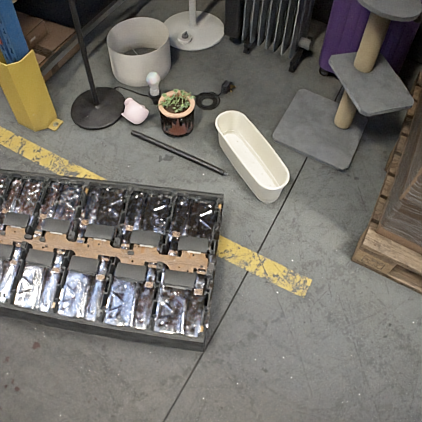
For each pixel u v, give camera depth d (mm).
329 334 1449
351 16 1663
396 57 1716
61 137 1832
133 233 1456
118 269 1394
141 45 2098
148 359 1402
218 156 1792
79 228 1474
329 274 1555
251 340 1439
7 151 1797
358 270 1563
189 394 1350
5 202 1516
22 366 1370
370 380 1369
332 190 1725
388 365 1393
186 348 1390
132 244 1475
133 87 1974
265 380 1375
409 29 1575
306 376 1380
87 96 1921
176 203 1527
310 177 1752
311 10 1910
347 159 1777
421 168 1114
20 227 1463
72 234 1439
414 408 1316
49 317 1308
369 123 1900
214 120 1883
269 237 1623
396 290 1525
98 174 1743
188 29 2128
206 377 1378
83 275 1393
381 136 1866
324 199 1704
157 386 1360
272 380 1375
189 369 1390
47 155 1786
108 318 1328
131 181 1729
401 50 1676
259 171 1743
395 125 1901
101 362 1392
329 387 1361
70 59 2073
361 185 1739
